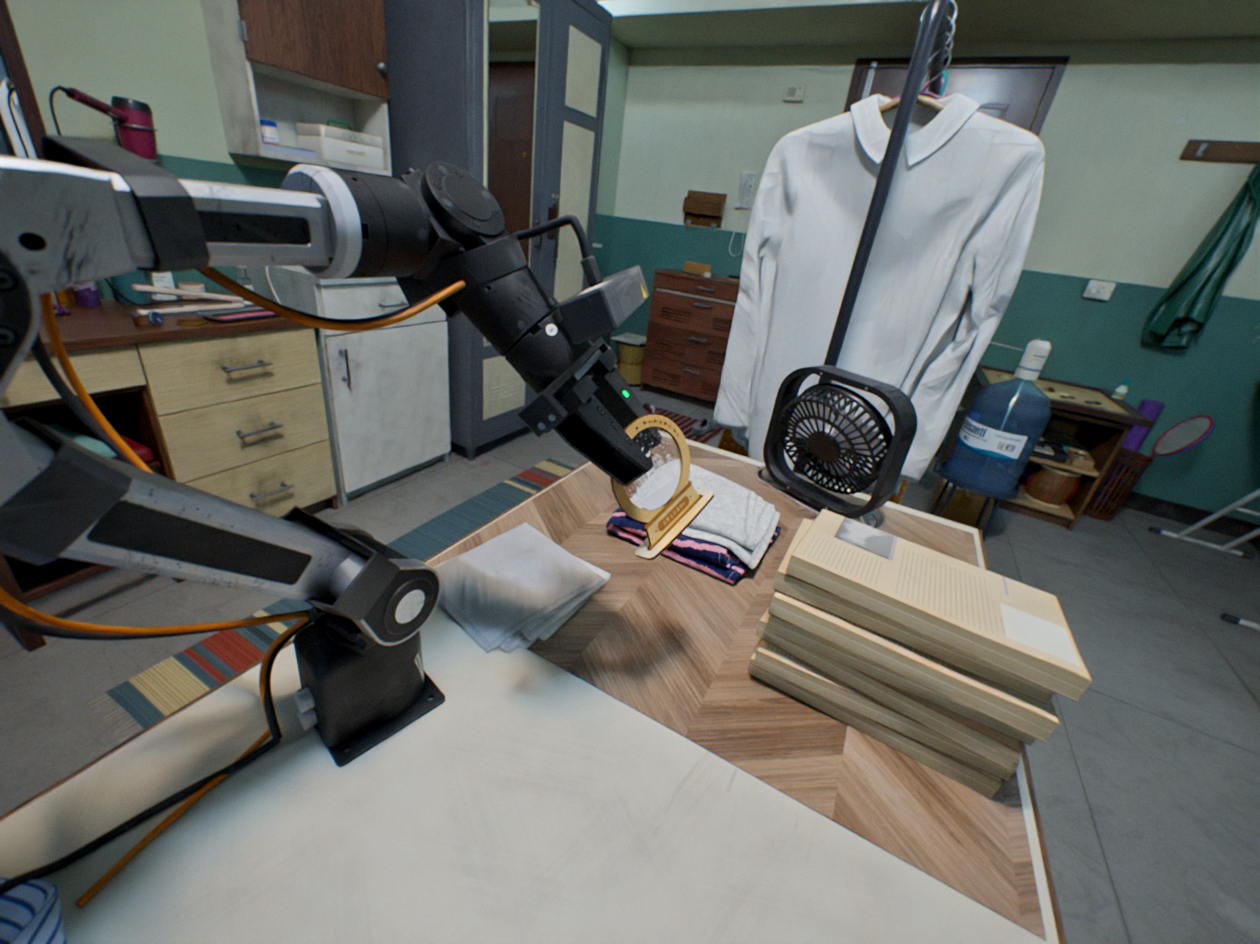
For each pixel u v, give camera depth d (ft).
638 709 1.521
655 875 1.143
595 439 1.255
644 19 9.392
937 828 1.308
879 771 1.432
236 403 5.022
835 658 1.503
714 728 1.493
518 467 8.079
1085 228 8.601
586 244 1.065
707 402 11.857
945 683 1.336
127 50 4.675
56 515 0.681
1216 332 8.257
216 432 4.944
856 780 1.400
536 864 1.135
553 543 2.133
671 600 1.980
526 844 1.168
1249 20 6.757
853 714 1.538
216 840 1.104
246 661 4.294
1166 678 5.466
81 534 0.710
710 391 11.570
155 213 0.680
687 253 11.943
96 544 0.729
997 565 7.132
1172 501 9.189
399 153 6.661
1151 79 7.738
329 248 0.901
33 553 0.675
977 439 6.811
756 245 3.524
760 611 1.983
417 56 6.069
